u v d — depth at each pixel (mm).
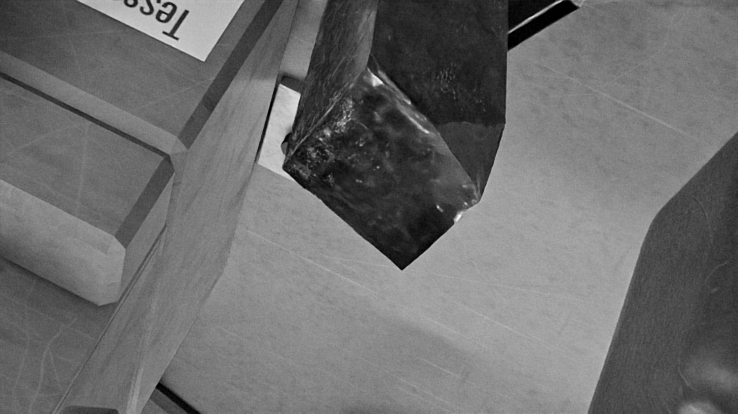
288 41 471
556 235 489
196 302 536
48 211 384
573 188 470
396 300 549
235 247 565
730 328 114
